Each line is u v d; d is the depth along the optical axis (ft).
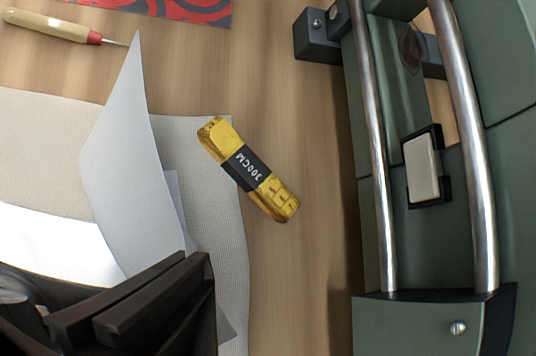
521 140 0.488
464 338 0.344
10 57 0.802
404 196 0.726
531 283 0.363
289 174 0.977
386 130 0.838
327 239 0.918
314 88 1.146
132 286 0.193
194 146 0.911
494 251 0.438
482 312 0.346
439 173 0.629
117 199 0.548
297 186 0.968
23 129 0.735
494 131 0.547
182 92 0.975
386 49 0.961
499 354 0.302
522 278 0.386
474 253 0.461
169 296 0.217
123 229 0.543
